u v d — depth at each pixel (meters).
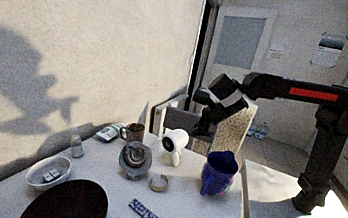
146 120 1.068
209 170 0.388
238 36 2.049
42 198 0.297
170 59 1.121
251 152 1.928
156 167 0.495
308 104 1.982
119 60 0.644
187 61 1.510
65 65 0.440
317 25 1.682
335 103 0.299
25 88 0.363
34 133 0.415
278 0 1.806
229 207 0.386
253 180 0.552
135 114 0.905
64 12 0.389
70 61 0.451
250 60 2.074
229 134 1.269
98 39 0.516
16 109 0.357
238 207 0.389
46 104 0.423
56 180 0.336
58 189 0.326
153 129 1.147
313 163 0.387
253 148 2.035
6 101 0.333
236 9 1.939
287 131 2.221
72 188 0.343
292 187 0.536
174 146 0.463
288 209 0.441
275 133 2.319
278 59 2.012
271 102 2.222
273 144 2.230
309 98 0.310
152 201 0.375
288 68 1.984
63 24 0.397
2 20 0.282
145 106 0.990
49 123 0.448
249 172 0.593
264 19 1.833
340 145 0.328
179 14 1.025
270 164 1.725
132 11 0.619
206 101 0.396
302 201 0.429
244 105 0.352
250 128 2.314
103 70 0.581
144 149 0.443
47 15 0.355
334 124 0.314
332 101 0.299
